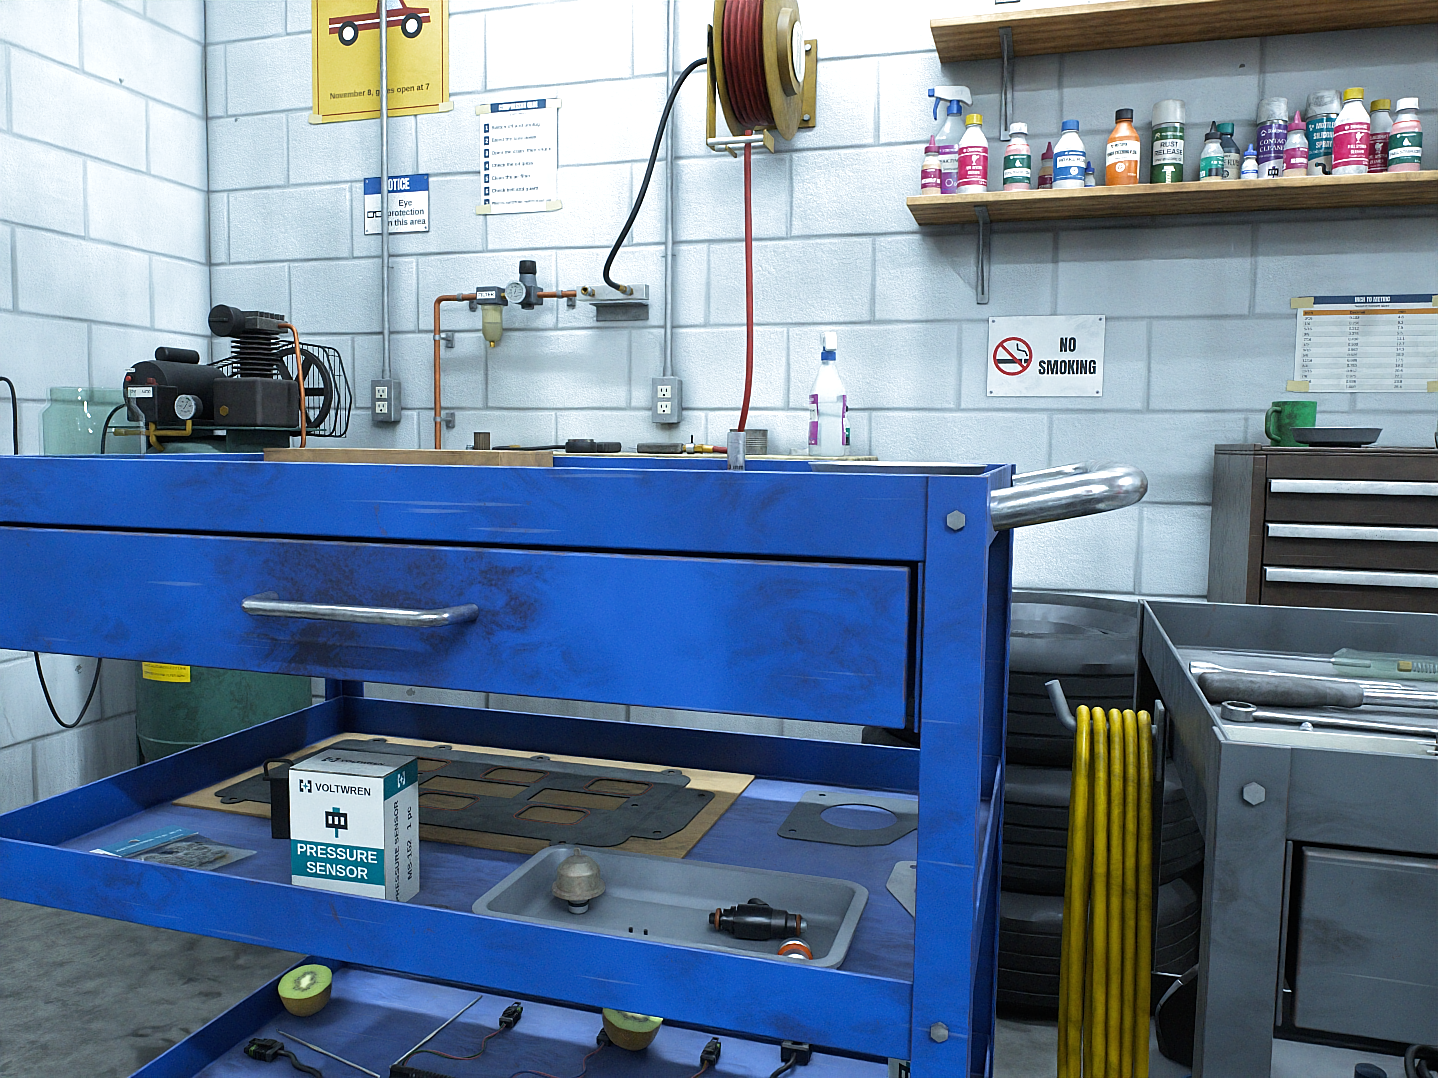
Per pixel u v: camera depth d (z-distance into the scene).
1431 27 2.161
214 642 0.687
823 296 2.562
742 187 2.598
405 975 1.203
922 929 0.567
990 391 2.462
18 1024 1.814
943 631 0.552
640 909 0.749
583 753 1.120
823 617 0.570
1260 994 0.502
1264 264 2.284
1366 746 0.582
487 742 1.153
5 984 1.947
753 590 0.580
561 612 0.614
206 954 2.077
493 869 0.823
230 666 0.685
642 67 2.648
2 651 2.496
